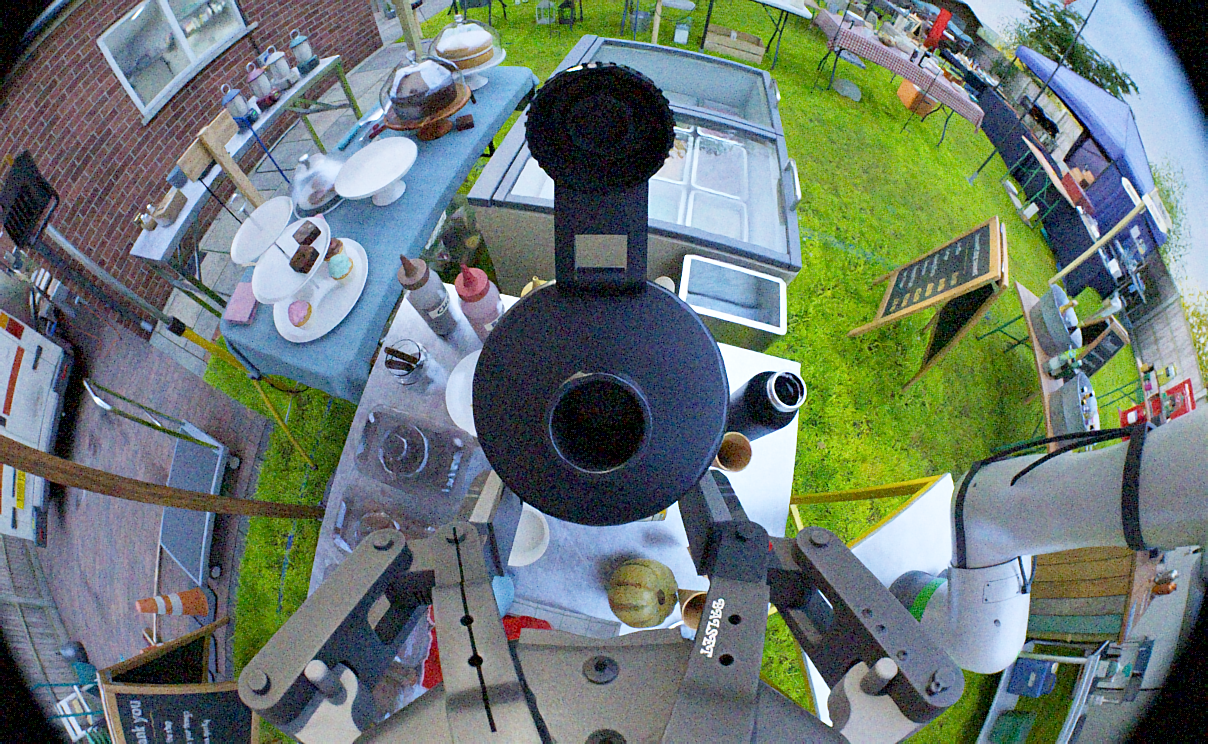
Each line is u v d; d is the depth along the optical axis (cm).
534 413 9.7
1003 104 251.9
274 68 94.2
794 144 214.7
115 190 85.5
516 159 69.9
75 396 120.8
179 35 74.6
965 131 292.5
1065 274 169.9
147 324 138.3
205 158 71.7
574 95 6.8
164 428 80.7
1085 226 145.0
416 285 47.2
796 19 365.9
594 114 7.3
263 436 131.9
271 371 84.9
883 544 45.4
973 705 73.1
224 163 79.0
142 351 144.0
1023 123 233.6
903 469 133.6
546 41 262.2
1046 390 100.6
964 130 297.4
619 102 6.7
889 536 45.9
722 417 9.5
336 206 85.7
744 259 64.3
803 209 188.6
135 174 98.3
